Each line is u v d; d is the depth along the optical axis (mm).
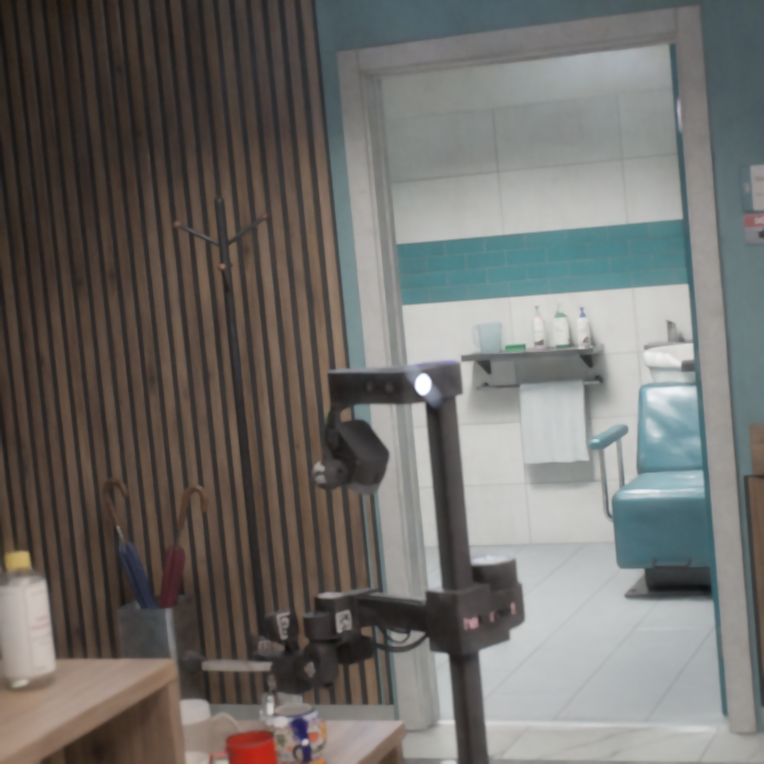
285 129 5819
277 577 6007
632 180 8540
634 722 5748
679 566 7334
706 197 5386
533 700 6120
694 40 5347
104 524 6204
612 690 6151
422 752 5648
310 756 2983
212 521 6064
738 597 5489
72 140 6088
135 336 6084
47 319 6197
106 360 6131
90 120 6049
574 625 7141
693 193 5398
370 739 3201
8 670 2484
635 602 7442
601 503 8767
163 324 6043
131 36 5964
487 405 8905
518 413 8857
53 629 6327
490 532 8974
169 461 6101
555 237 8696
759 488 5440
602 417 8720
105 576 6233
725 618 5510
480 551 8863
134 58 5970
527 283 8768
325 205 5802
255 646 3222
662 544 7391
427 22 5629
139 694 2485
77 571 6268
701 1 5341
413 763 5544
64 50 6060
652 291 8568
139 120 5989
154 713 2577
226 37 5852
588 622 7169
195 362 6019
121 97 6002
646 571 7602
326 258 5821
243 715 6108
